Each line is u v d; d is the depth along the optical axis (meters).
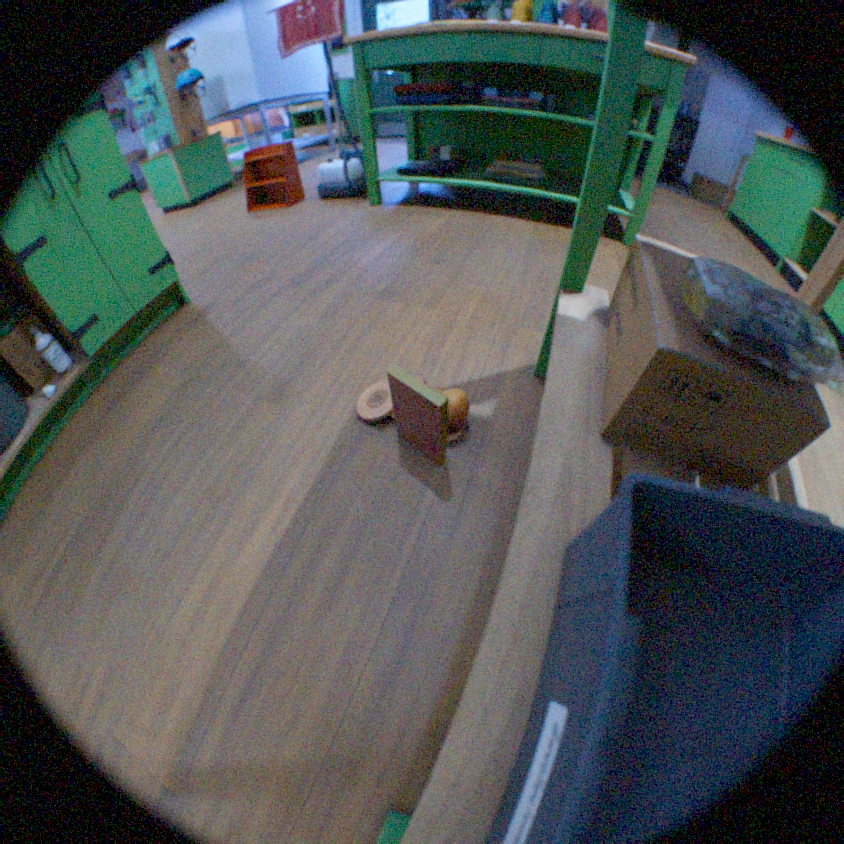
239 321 0.901
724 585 0.234
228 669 0.384
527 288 0.946
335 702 0.368
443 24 0.687
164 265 0.840
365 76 0.947
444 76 1.202
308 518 0.538
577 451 0.336
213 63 1.509
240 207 1.785
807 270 1.144
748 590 0.225
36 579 0.414
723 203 2.086
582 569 0.208
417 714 0.360
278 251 1.201
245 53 1.451
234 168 3.364
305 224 1.383
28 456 0.574
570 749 0.113
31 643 0.328
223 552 0.498
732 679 0.179
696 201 2.122
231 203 1.914
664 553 0.237
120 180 0.566
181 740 0.301
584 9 1.219
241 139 3.297
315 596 0.461
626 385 0.297
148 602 0.432
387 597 0.462
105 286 0.669
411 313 0.872
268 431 0.650
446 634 0.428
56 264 0.498
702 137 2.138
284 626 0.431
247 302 0.965
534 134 1.338
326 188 1.579
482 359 0.756
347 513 0.544
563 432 0.351
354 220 1.359
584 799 0.145
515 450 0.609
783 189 1.097
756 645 0.192
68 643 0.353
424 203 1.478
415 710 0.364
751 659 0.185
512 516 0.533
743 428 0.242
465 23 0.668
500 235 1.202
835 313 0.803
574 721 0.125
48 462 0.607
